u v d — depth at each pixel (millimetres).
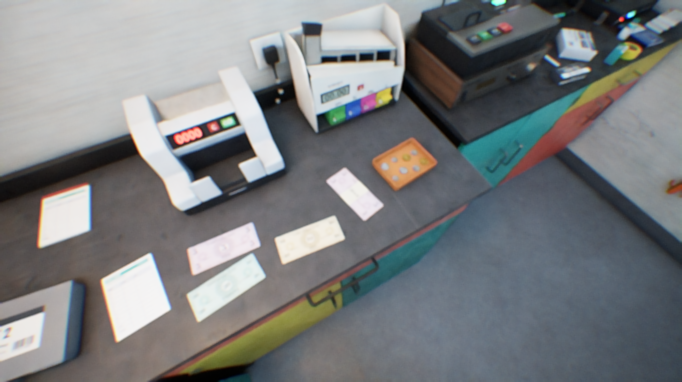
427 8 932
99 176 748
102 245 651
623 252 1605
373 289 1473
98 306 584
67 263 629
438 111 900
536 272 1536
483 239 1629
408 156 795
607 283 1513
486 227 1668
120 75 638
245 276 620
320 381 1264
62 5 507
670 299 1476
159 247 651
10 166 669
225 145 691
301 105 846
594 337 1377
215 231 674
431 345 1346
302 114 880
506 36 790
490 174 1368
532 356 1330
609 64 1042
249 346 886
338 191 736
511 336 1372
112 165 767
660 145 1441
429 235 974
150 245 653
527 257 1579
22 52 528
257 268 630
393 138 836
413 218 702
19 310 544
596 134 1681
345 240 669
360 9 811
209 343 554
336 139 830
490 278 1515
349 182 751
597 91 1169
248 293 603
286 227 683
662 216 1563
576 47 1024
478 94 912
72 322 545
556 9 1239
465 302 1449
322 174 765
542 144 1435
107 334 558
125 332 559
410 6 891
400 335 1365
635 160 1563
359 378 1273
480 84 866
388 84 821
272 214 700
